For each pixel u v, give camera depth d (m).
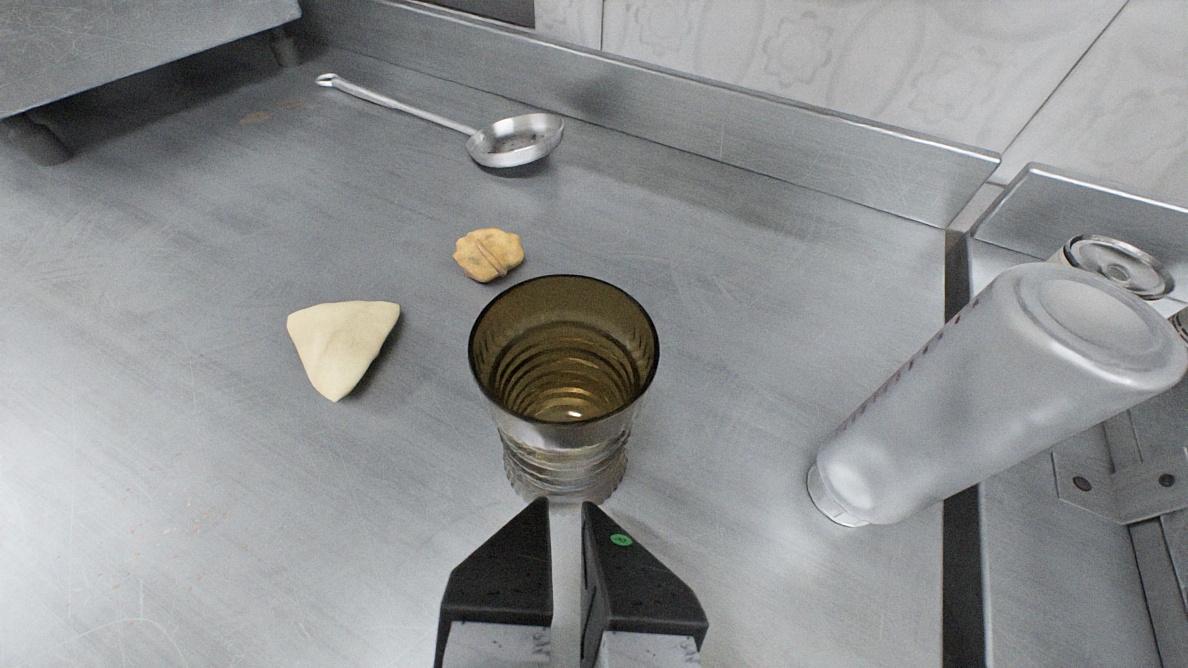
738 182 0.475
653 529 0.252
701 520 0.257
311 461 0.266
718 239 0.414
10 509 0.241
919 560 0.250
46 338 0.309
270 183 0.430
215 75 0.562
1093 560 0.255
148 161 0.442
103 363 0.299
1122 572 0.251
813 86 0.473
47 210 0.390
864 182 0.445
